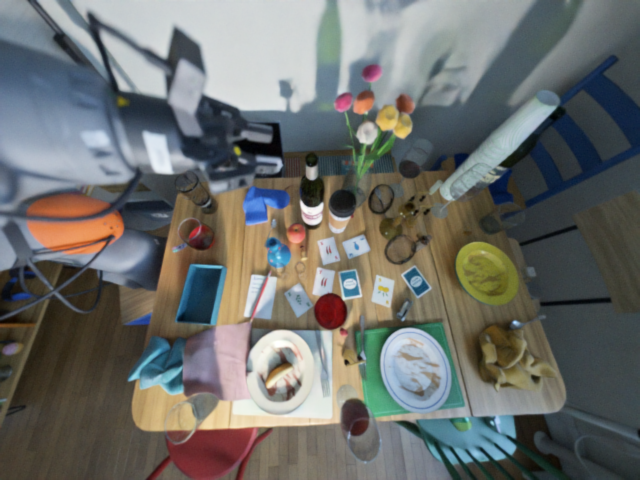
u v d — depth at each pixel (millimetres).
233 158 244
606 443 897
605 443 900
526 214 1192
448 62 824
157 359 541
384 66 828
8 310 1191
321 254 676
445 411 529
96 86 167
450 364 559
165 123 193
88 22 159
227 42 736
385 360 548
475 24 719
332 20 694
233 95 908
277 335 572
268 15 676
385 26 714
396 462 1075
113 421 1153
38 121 146
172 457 739
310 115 1012
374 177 777
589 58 832
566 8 691
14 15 574
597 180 893
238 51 762
